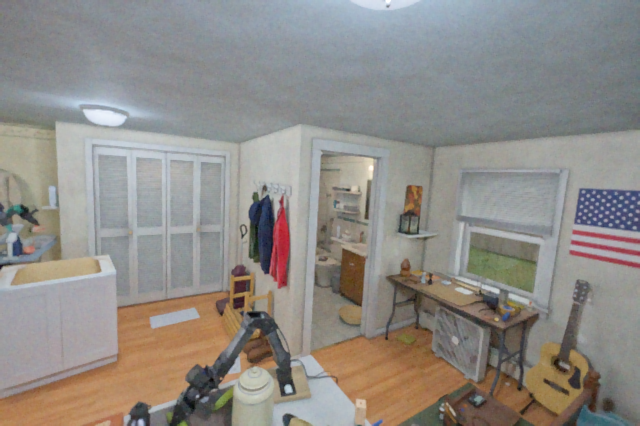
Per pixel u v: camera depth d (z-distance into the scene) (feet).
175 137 11.741
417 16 2.536
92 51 3.704
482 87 4.228
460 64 3.478
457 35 2.817
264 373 3.622
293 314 8.414
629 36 2.666
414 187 10.578
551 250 7.686
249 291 12.109
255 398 3.386
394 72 3.844
